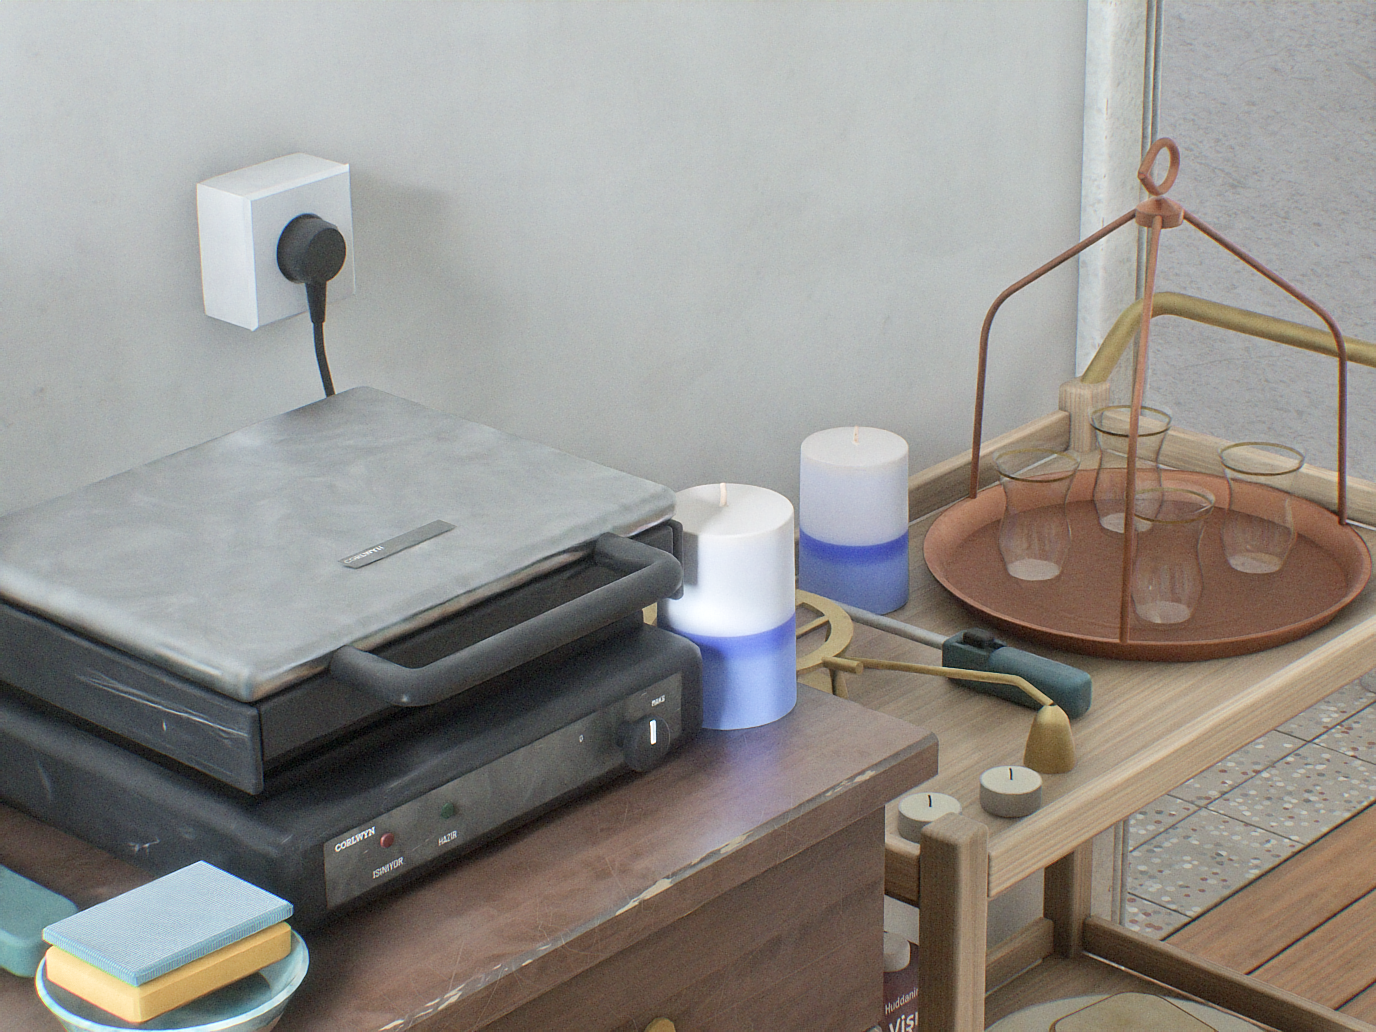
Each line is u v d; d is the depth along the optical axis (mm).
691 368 2402
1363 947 3367
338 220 2056
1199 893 3469
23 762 1763
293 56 2057
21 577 1722
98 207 1976
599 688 1786
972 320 2634
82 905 1711
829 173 2461
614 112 2278
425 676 1627
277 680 1628
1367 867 3514
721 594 1850
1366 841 3564
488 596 1725
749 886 1813
